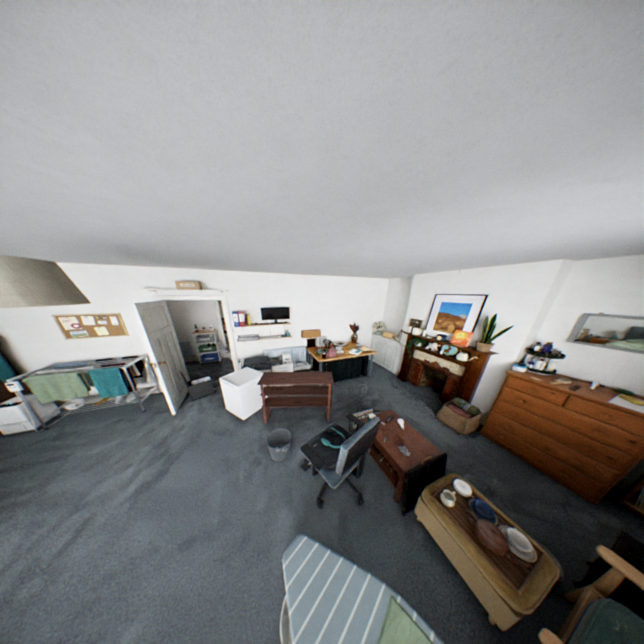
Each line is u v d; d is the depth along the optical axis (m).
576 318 1.588
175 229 0.864
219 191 0.531
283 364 2.782
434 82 0.251
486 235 0.904
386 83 0.253
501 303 1.884
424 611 0.894
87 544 1.117
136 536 1.155
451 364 2.446
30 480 1.487
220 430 2.043
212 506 1.321
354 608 0.527
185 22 0.197
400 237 0.951
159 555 1.073
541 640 0.596
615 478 1.265
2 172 0.455
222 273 2.565
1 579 0.979
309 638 0.481
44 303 0.604
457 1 0.181
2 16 0.195
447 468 1.627
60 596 0.926
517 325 1.788
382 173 0.443
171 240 1.054
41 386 1.891
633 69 0.234
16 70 0.242
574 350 1.617
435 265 1.886
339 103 0.280
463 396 2.284
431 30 0.202
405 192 0.526
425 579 0.994
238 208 0.639
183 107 0.289
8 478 1.501
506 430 1.800
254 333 3.042
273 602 0.915
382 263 1.794
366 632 0.490
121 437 1.931
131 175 0.462
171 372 2.331
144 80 0.252
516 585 0.786
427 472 1.308
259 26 0.200
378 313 3.911
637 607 0.812
